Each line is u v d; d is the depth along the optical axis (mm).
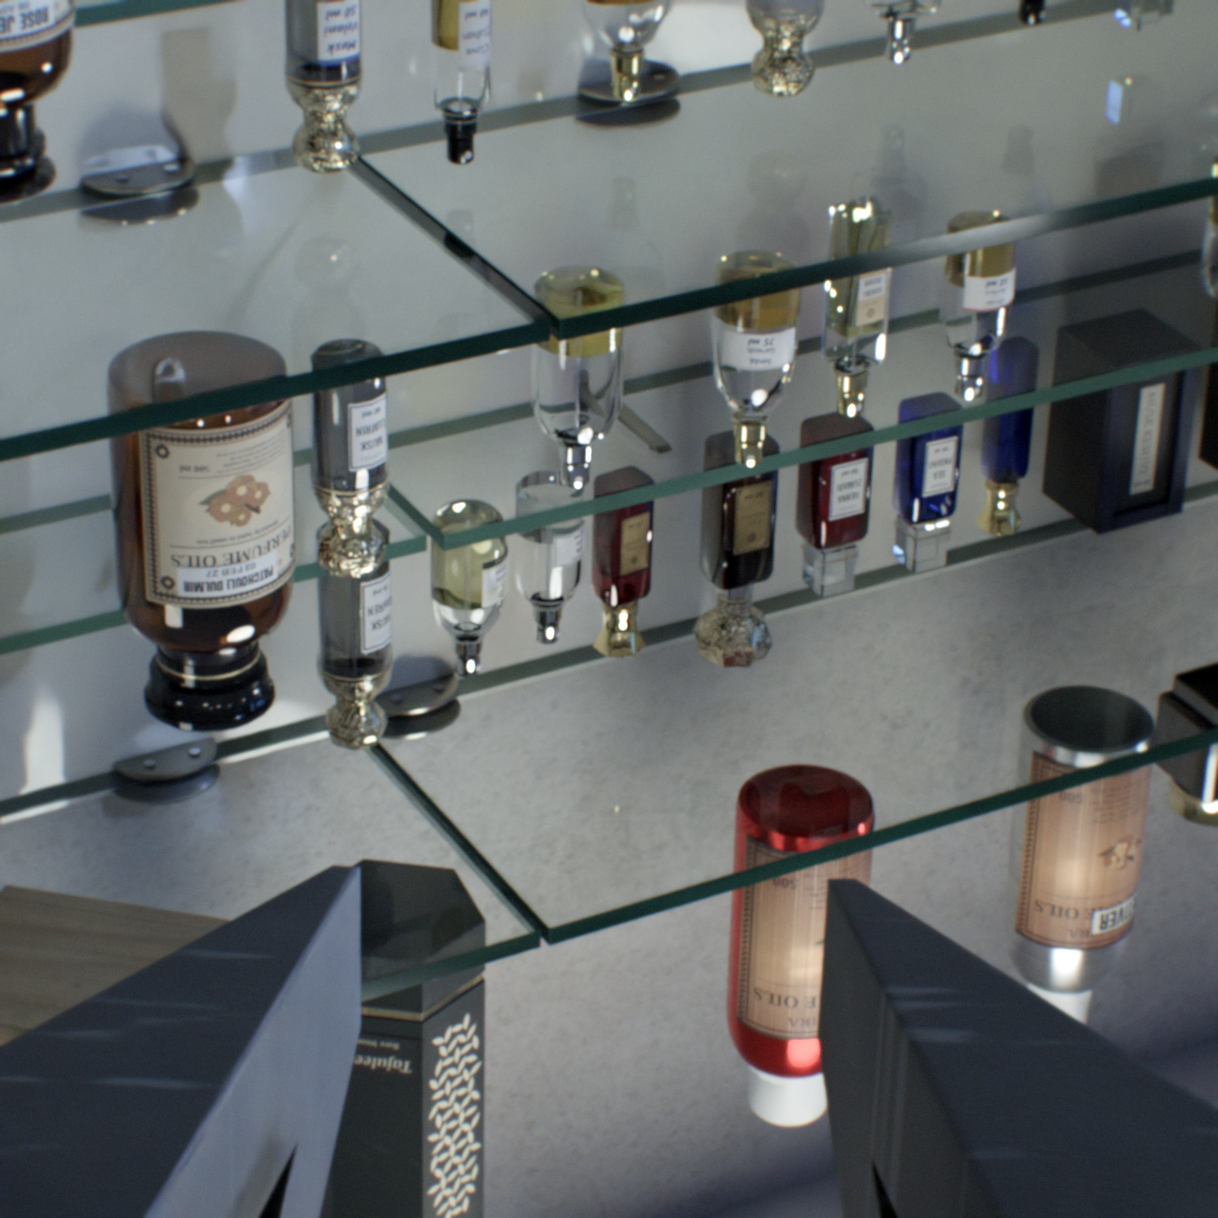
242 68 1913
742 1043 2153
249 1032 169
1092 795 2159
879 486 2274
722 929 2394
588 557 2184
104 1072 164
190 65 1897
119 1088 162
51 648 2023
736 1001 2145
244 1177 168
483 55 1859
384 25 1944
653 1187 2476
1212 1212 151
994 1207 151
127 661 2052
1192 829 2582
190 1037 168
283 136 1945
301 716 2132
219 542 1746
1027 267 2251
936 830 2452
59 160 1885
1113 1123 161
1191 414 2239
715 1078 2457
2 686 2018
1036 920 2215
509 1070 2357
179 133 1913
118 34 1868
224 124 1923
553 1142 2408
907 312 2220
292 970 178
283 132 1944
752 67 1970
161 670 1818
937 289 2223
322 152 1848
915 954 183
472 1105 2037
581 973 2349
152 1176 152
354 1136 2015
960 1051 169
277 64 1923
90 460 1979
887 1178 177
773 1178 2532
